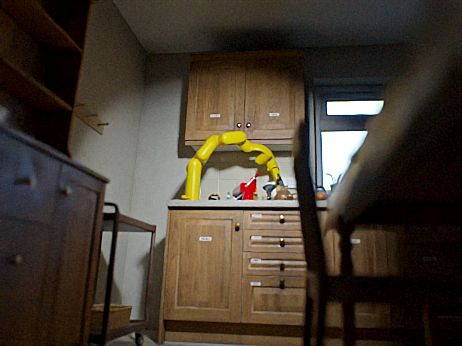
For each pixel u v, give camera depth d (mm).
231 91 3100
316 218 1003
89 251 1733
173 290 2465
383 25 3143
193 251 2517
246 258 2466
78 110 2423
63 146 1950
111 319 2081
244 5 2955
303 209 1272
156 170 3335
